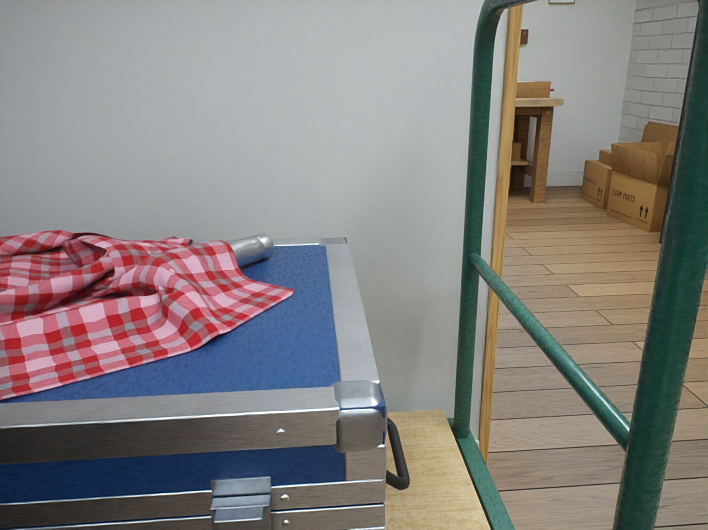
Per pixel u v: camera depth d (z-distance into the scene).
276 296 0.570
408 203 0.939
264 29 0.837
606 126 3.690
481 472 0.894
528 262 2.373
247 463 0.397
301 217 0.932
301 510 0.413
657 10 3.257
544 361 1.593
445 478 0.855
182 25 0.826
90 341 0.480
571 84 3.585
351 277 0.620
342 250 0.709
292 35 0.842
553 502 1.086
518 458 1.207
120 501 0.397
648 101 3.374
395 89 0.879
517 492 1.112
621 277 2.201
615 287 2.105
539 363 1.583
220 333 0.484
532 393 1.441
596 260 2.390
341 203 0.930
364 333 0.492
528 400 1.412
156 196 0.902
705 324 1.806
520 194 3.575
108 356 0.456
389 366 1.035
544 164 3.275
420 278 0.984
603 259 2.401
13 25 0.808
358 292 0.580
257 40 0.841
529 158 3.717
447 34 0.860
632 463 0.425
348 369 0.435
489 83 0.789
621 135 3.678
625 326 1.797
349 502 0.413
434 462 0.889
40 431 0.374
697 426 1.306
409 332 1.016
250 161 0.897
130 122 0.863
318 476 0.405
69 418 0.378
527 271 2.273
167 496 0.398
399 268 0.975
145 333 0.494
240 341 0.484
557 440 1.262
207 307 0.514
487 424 1.086
